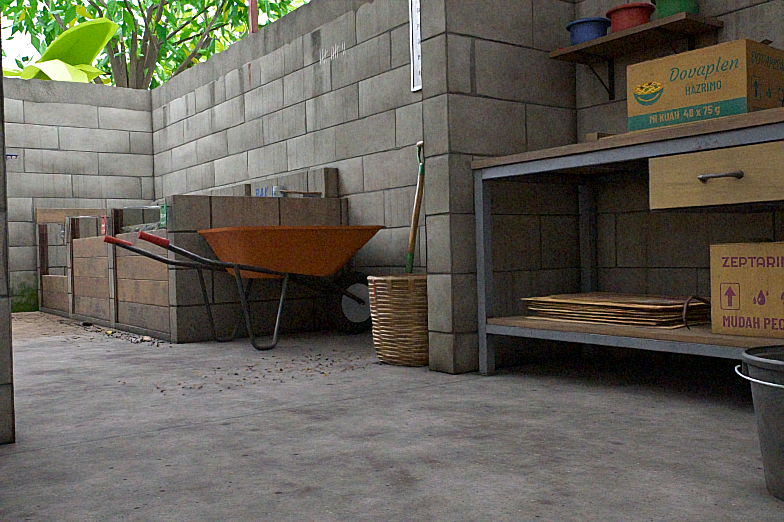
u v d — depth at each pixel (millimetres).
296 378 2693
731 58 2040
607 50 2794
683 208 2031
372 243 4270
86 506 1365
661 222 2758
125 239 4558
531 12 2904
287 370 2883
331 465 1582
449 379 2587
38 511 1345
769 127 1811
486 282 2639
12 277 6514
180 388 2554
